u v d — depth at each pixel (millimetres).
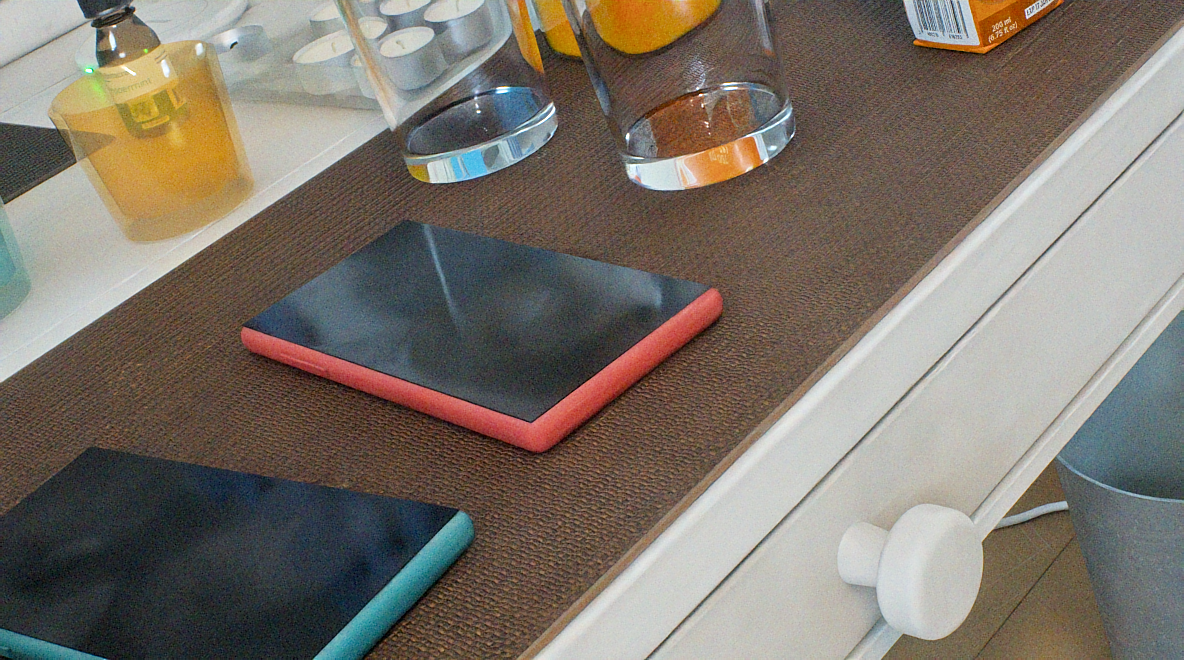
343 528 429
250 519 446
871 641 473
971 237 489
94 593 437
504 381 469
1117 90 542
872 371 457
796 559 445
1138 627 1222
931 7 597
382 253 571
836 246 503
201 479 473
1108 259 543
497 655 384
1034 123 534
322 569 415
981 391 499
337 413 506
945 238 488
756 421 435
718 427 438
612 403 464
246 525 444
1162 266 570
